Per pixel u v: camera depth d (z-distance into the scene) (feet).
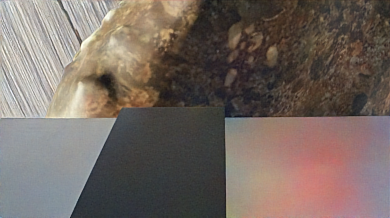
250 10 0.238
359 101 0.329
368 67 0.322
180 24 0.223
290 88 0.280
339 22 0.283
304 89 0.292
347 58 0.309
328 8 0.269
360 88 0.325
